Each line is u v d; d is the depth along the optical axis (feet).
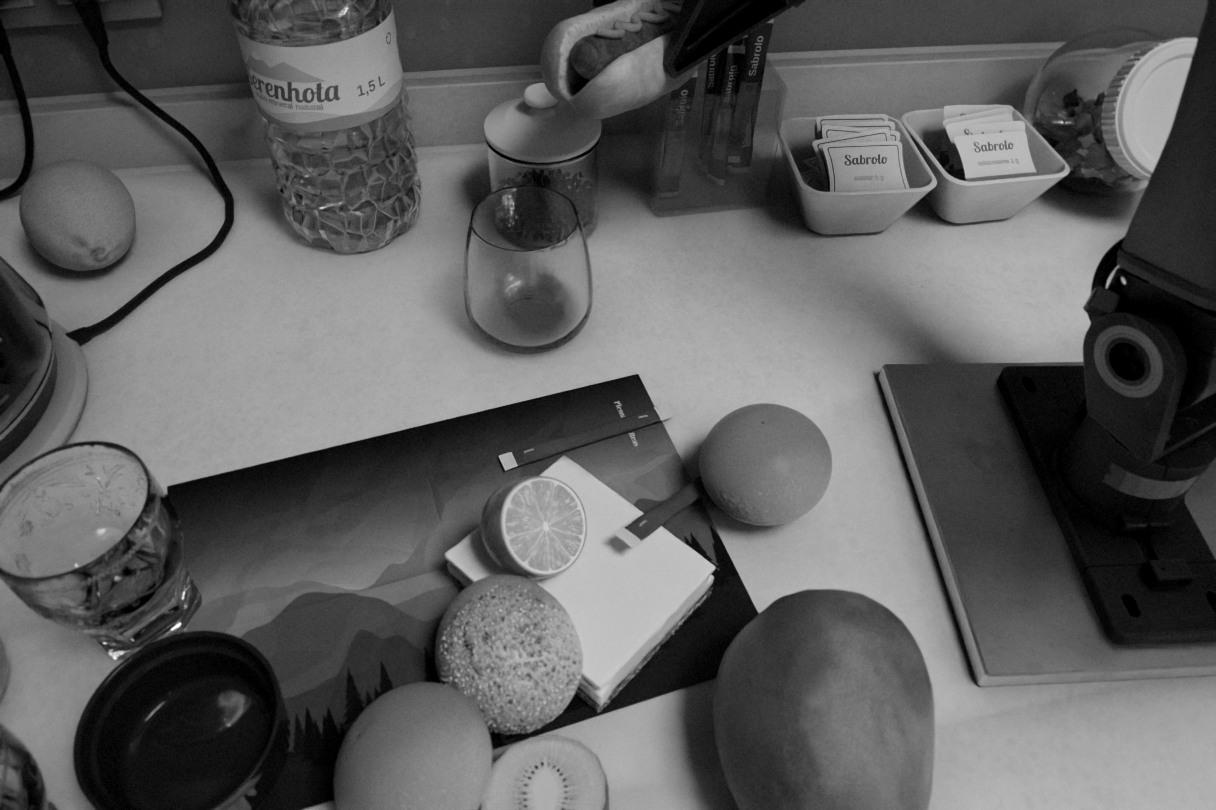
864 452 1.825
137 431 1.828
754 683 1.242
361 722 1.262
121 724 1.361
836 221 2.221
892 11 2.470
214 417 1.857
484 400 1.902
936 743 1.426
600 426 1.828
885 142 2.194
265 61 1.841
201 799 1.326
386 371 1.954
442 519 1.696
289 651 1.510
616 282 2.163
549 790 1.261
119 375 1.932
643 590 1.502
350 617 1.556
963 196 2.199
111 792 1.271
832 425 1.872
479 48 2.388
